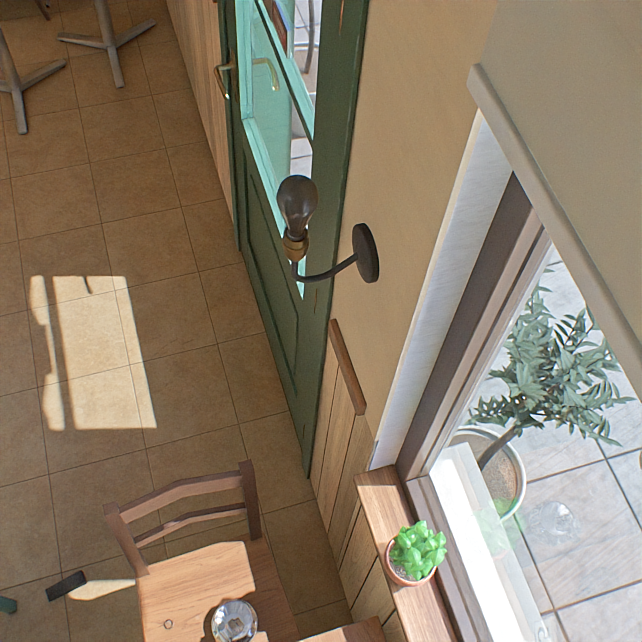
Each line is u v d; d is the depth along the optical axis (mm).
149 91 3525
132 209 3177
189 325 2911
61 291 2959
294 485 2615
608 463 2715
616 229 550
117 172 3273
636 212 523
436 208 928
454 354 1181
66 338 2857
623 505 2637
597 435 1746
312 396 2098
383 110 1034
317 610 2413
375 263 1219
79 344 2847
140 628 2361
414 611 1550
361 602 2159
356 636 1690
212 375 2809
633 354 551
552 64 581
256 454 2664
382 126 1053
